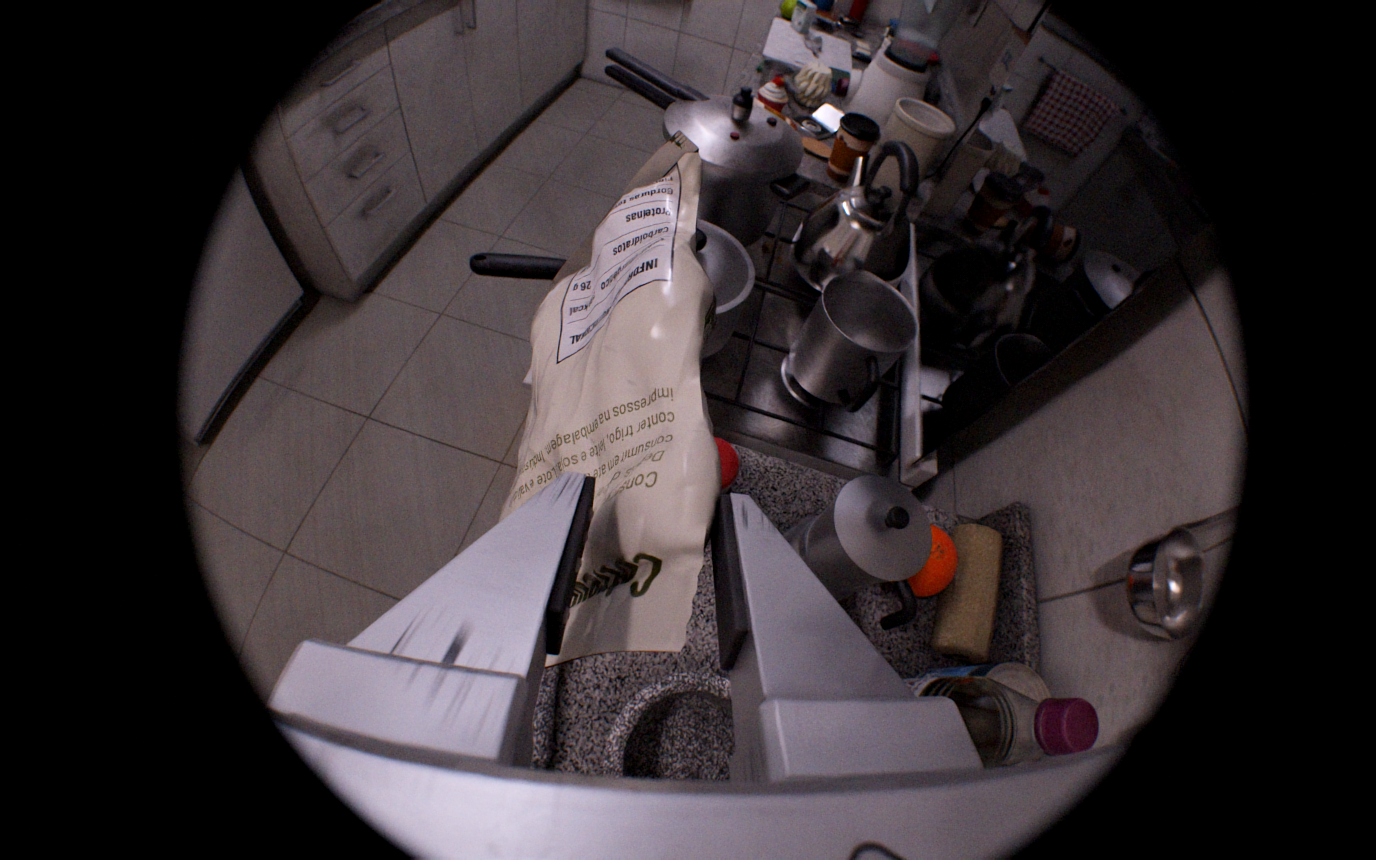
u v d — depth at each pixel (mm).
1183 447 353
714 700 375
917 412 632
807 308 790
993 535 505
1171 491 354
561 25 2094
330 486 1226
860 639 68
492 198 1929
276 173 1076
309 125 1021
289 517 1156
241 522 1110
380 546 1184
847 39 1430
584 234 1928
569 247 1873
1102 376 472
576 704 396
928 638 493
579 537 77
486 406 1455
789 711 53
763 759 50
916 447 602
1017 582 480
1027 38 634
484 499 1313
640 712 328
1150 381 407
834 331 556
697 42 2329
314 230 1249
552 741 363
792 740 50
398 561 1177
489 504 1309
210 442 1183
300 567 1104
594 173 2150
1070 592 431
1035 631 447
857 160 755
